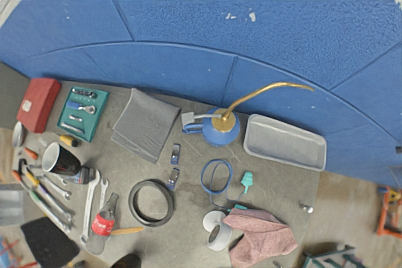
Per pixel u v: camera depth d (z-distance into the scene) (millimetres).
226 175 329
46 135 350
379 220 855
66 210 294
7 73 295
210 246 206
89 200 300
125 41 206
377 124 175
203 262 277
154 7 132
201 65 248
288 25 114
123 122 349
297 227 292
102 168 329
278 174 327
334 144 400
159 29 173
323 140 317
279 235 283
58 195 303
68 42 198
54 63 299
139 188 307
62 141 345
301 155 334
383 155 281
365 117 184
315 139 333
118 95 376
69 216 275
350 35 78
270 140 343
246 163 334
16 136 332
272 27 126
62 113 361
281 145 340
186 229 299
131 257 252
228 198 316
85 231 277
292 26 113
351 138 299
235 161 336
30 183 303
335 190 1070
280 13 103
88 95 344
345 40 88
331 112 237
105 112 365
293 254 272
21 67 325
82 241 264
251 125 351
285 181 323
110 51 239
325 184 1091
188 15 141
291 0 83
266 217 273
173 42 199
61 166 223
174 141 346
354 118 210
